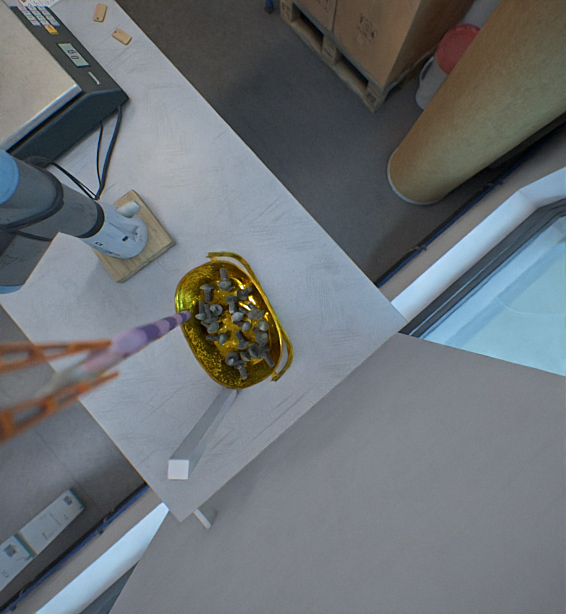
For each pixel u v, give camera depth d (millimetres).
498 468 194
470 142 833
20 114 365
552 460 175
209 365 360
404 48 1008
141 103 439
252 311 370
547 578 135
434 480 222
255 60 1338
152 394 410
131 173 432
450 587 159
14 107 366
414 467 247
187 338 352
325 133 1313
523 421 210
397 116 1317
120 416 408
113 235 347
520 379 244
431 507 205
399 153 1167
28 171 234
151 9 1357
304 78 1331
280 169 1303
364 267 1272
